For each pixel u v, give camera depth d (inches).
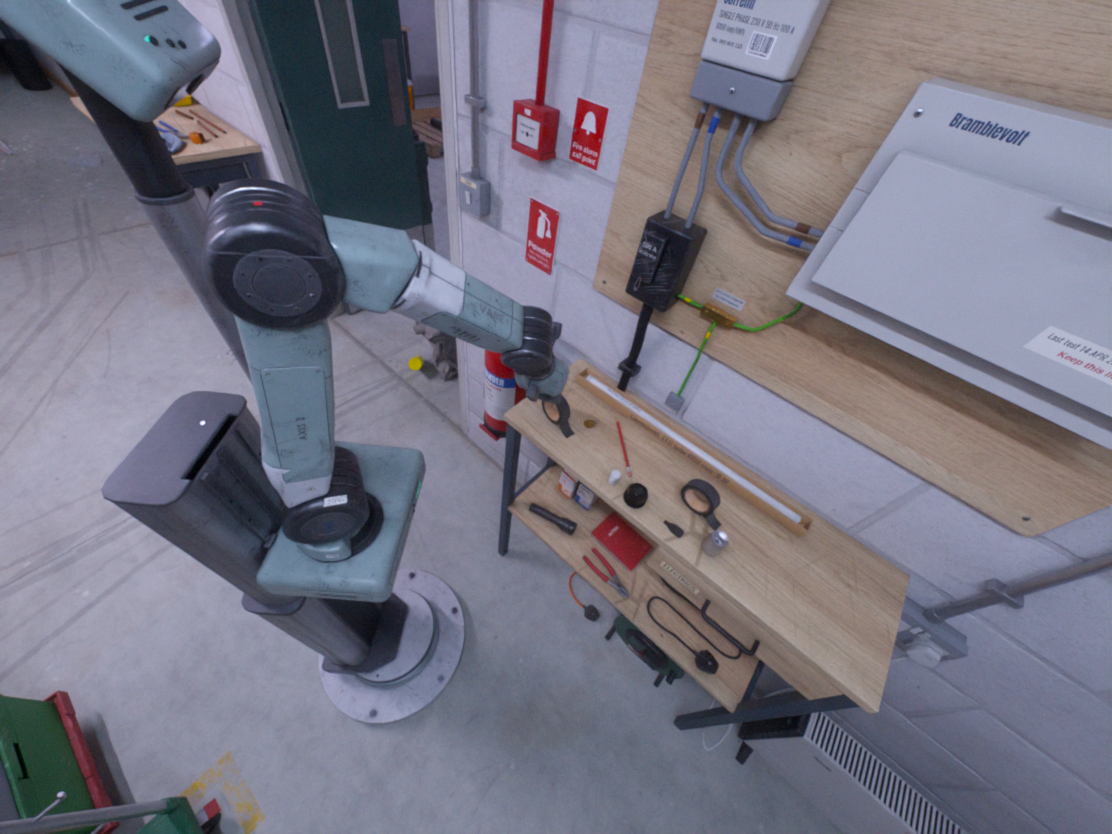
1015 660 31.66
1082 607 26.85
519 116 33.12
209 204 13.35
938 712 39.45
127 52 12.14
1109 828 33.85
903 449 28.32
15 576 56.21
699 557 32.31
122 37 12.01
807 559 33.34
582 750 51.57
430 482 73.25
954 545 30.16
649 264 30.19
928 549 31.60
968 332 19.35
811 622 30.08
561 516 53.05
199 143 69.71
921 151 18.05
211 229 12.15
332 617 38.14
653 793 49.75
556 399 29.47
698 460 37.62
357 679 51.95
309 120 70.92
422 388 87.48
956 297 18.99
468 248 49.44
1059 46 16.49
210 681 51.48
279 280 13.06
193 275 19.21
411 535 66.63
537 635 59.39
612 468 36.81
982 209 17.03
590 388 42.39
